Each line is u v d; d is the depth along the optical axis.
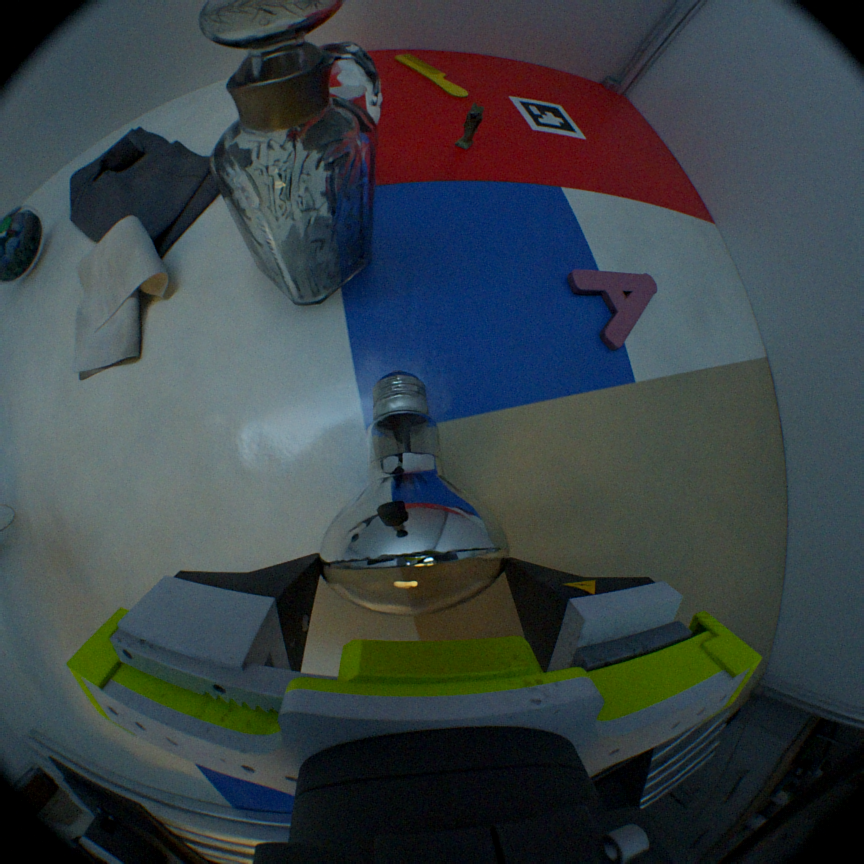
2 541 0.105
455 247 0.201
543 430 0.200
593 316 0.215
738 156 0.189
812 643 0.177
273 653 0.071
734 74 0.111
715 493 0.226
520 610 0.123
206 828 0.084
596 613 0.080
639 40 0.171
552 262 0.213
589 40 0.196
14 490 0.119
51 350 0.139
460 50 0.232
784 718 0.273
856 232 0.092
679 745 0.161
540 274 0.210
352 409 0.182
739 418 0.240
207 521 0.161
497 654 0.052
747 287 0.263
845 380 0.162
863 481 0.145
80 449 0.144
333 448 0.178
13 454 0.121
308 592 0.114
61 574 0.127
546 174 0.224
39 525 0.125
